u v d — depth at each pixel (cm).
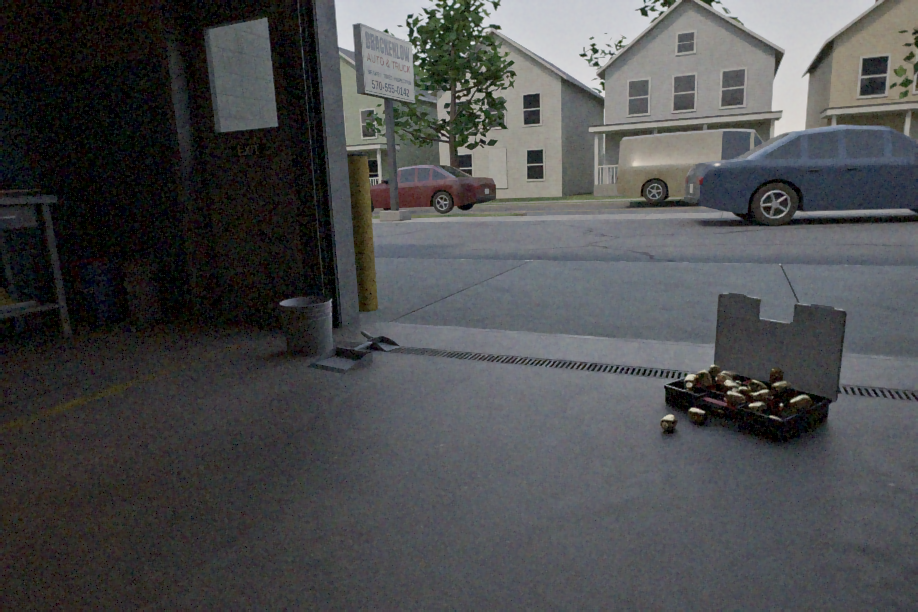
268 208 392.3
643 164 1837.3
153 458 194.3
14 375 295.1
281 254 395.4
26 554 144.2
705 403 207.6
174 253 415.2
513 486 166.4
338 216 358.8
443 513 154.3
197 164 405.4
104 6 396.7
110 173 426.5
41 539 150.4
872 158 866.7
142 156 409.5
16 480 183.0
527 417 214.7
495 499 160.0
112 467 189.0
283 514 157.1
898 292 398.7
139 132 406.2
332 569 133.5
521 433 201.2
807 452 178.9
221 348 329.6
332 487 170.3
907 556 129.4
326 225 354.5
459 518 151.6
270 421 221.4
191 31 390.1
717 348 238.0
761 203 910.1
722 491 159.1
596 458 180.9
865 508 148.3
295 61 342.3
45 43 405.3
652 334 319.8
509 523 148.5
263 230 397.8
